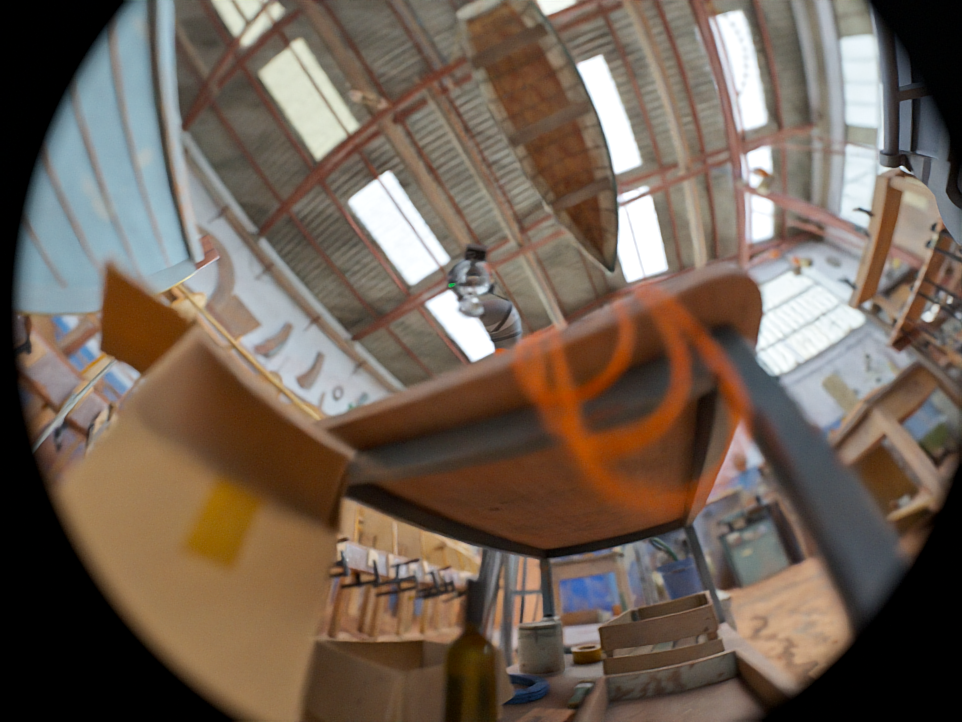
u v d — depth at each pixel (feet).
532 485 1.700
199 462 0.453
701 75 11.908
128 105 0.690
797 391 10.162
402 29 12.052
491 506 1.999
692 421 1.294
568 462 1.486
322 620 5.004
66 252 0.613
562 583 10.009
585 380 1.042
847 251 12.244
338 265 19.095
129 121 0.746
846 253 12.397
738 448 0.377
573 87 9.850
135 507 0.259
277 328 15.600
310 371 16.761
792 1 6.388
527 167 11.998
